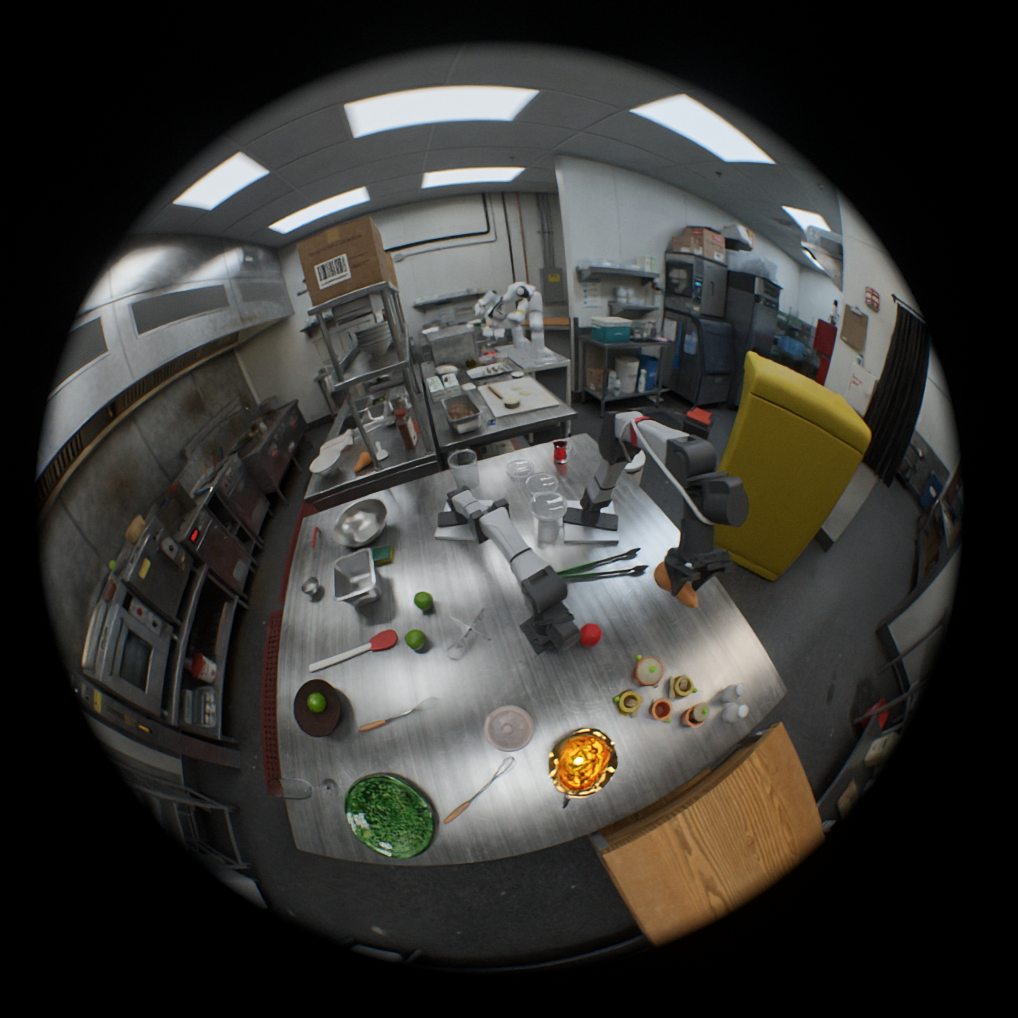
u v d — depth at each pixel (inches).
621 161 48.53
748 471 48.41
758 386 37.26
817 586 48.68
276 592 75.28
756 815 6.27
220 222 26.00
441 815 15.53
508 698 24.08
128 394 31.03
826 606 43.26
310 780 16.63
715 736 16.52
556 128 31.30
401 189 71.50
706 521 14.57
